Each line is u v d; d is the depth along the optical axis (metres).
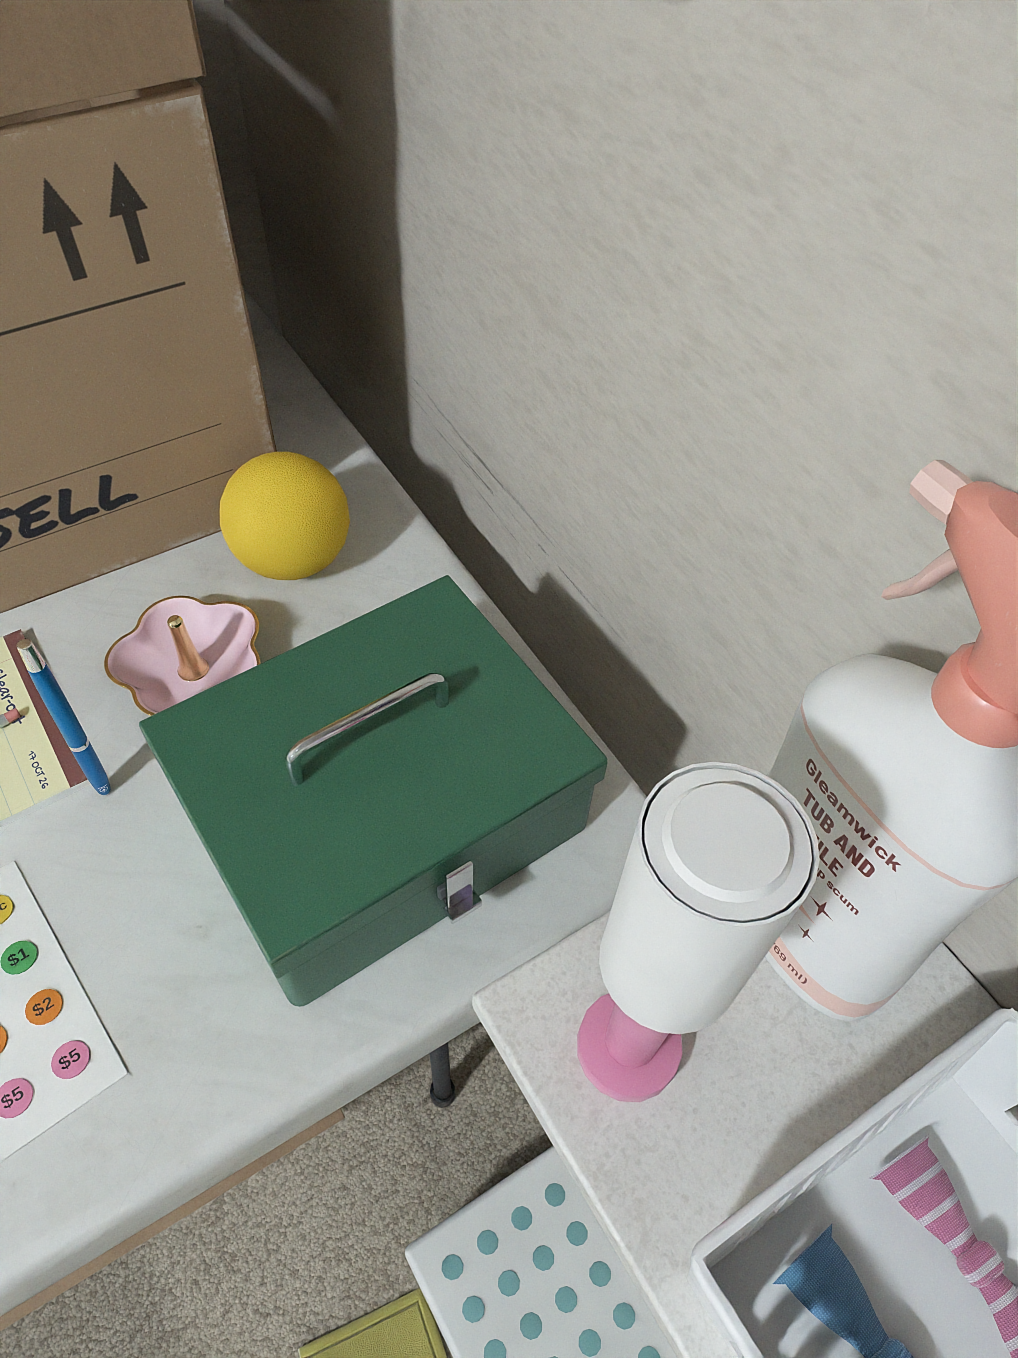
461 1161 1.131
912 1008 0.458
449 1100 1.147
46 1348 1.010
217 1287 1.048
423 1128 1.151
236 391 0.638
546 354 0.583
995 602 0.278
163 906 0.540
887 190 0.334
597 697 0.726
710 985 0.294
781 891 0.263
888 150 0.328
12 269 0.510
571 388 0.574
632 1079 0.423
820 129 0.348
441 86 0.561
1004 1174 0.414
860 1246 0.396
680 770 0.285
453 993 0.515
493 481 0.729
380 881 0.466
